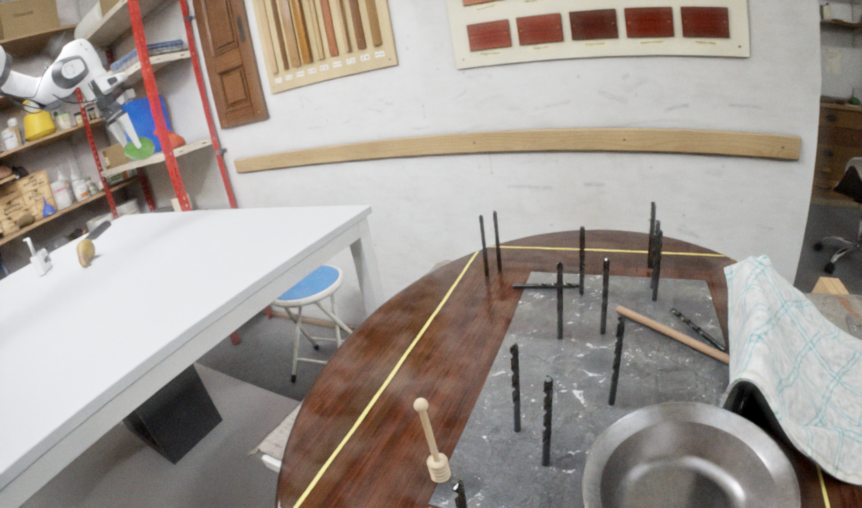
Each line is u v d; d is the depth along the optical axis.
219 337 0.617
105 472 1.147
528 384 0.512
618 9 1.005
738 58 0.907
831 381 0.361
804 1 0.723
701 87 1.001
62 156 2.327
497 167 1.437
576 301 0.658
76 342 0.569
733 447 0.322
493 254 0.871
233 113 1.867
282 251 0.766
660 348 0.516
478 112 1.374
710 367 0.461
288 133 1.798
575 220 1.390
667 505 0.319
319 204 1.905
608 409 0.446
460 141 1.436
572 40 1.113
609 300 0.642
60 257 1.157
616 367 0.428
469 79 1.332
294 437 0.495
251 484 1.091
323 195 1.869
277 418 1.340
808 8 0.726
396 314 0.723
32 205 2.047
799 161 0.932
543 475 0.388
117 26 1.826
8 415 0.402
